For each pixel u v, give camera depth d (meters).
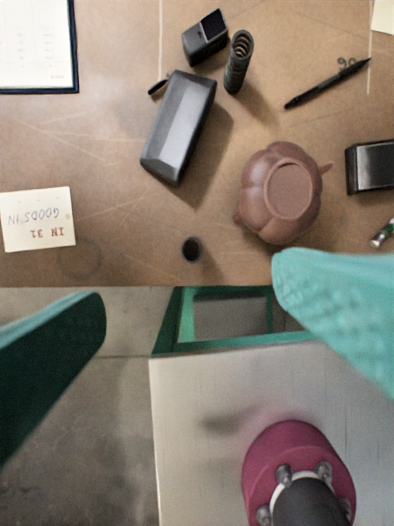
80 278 0.307
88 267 0.306
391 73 0.307
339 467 0.310
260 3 0.293
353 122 0.309
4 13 0.273
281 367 0.344
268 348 0.342
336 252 0.321
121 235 0.305
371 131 0.311
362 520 0.369
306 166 0.238
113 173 0.299
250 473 0.322
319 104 0.305
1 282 0.302
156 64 0.292
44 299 1.154
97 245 0.305
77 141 0.294
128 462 1.236
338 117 0.308
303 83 0.302
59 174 0.296
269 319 0.986
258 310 0.877
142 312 1.182
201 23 0.268
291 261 0.063
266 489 0.307
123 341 1.188
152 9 0.288
